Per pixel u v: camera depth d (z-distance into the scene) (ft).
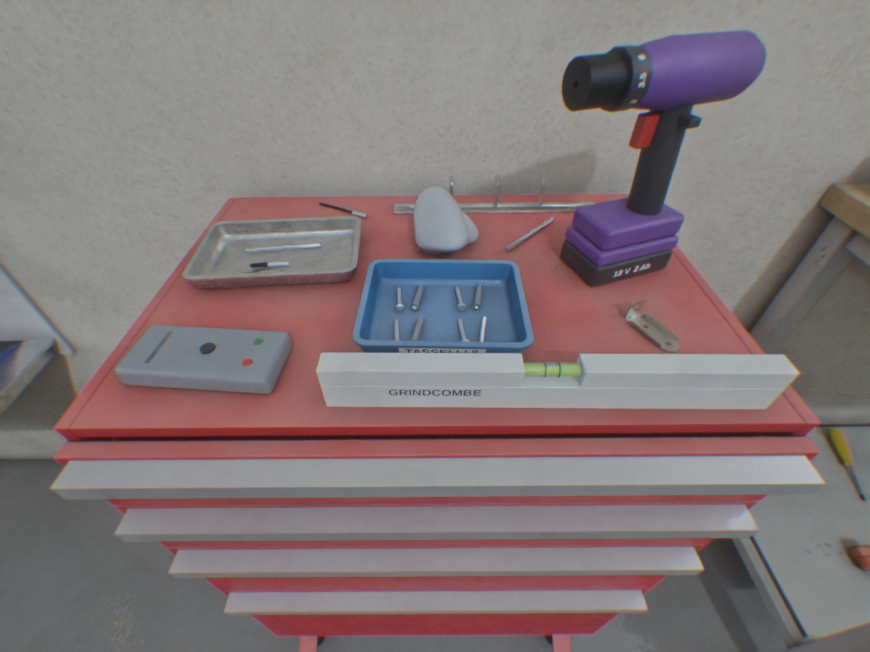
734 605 3.404
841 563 3.084
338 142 2.174
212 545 1.672
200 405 1.255
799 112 2.080
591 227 1.570
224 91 2.007
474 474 1.157
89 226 2.511
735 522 1.376
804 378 3.532
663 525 1.372
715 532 1.370
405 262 1.627
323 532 1.365
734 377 1.126
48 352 3.193
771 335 2.888
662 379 1.136
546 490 1.154
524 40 1.868
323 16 1.806
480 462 1.183
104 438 1.334
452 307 1.560
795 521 3.307
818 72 1.959
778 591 2.998
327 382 1.166
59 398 3.697
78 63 1.925
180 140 2.165
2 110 2.063
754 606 3.398
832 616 2.846
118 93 2.012
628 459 1.186
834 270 2.505
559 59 1.919
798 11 1.799
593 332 1.470
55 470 4.325
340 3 1.775
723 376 1.123
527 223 2.029
